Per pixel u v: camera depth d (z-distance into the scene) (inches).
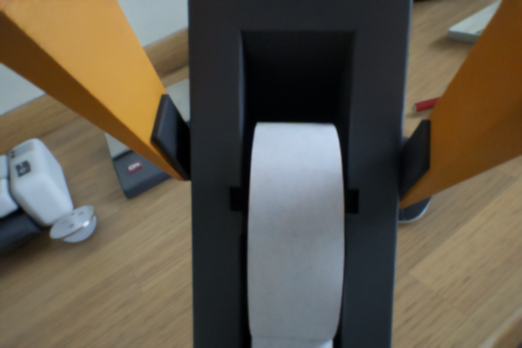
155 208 16.32
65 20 2.16
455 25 20.34
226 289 3.98
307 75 4.26
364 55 3.56
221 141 3.79
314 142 3.43
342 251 3.03
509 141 2.26
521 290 9.29
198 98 3.72
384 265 3.87
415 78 18.42
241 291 4.00
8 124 25.52
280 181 3.17
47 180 16.31
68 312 13.08
